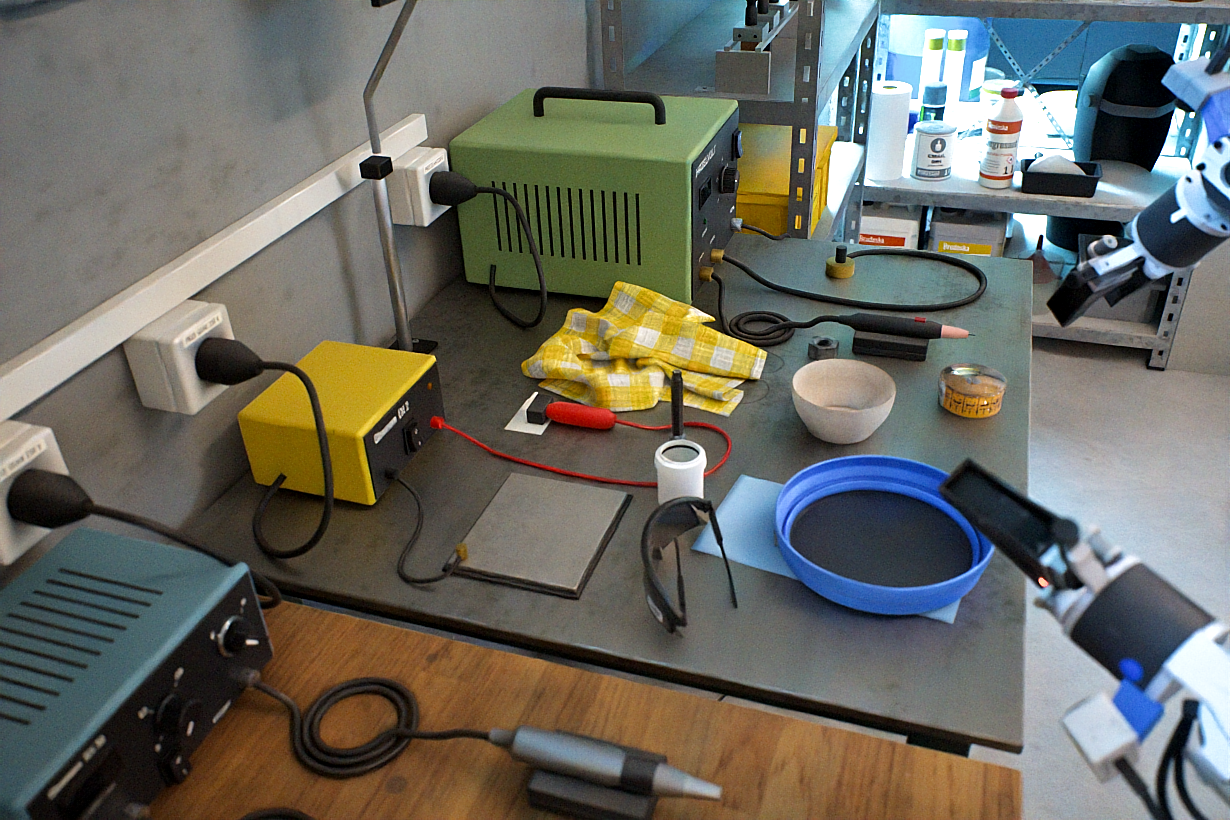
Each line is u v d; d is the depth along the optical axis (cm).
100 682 66.0
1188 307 264.9
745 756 71.5
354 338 120.5
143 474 91.3
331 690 77.3
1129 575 53.5
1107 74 258.3
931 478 93.4
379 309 124.8
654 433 105.5
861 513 92.5
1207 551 214.0
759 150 201.7
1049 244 320.0
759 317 124.8
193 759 73.1
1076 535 49.2
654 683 189.7
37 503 70.9
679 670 78.6
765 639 80.7
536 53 157.1
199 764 72.7
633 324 116.2
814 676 77.3
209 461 99.4
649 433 105.5
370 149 114.8
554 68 164.4
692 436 104.7
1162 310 281.3
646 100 126.4
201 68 91.0
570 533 91.3
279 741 74.1
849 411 98.4
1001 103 260.0
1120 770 50.7
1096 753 49.2
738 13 225.8
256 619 77.0
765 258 140.0
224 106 94.4
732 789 69.3
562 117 131.5
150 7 84.6
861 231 283.6
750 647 80.1
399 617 91.0
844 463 95.0
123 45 82.5
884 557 87.2
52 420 81.1
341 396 97.4
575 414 105.8
